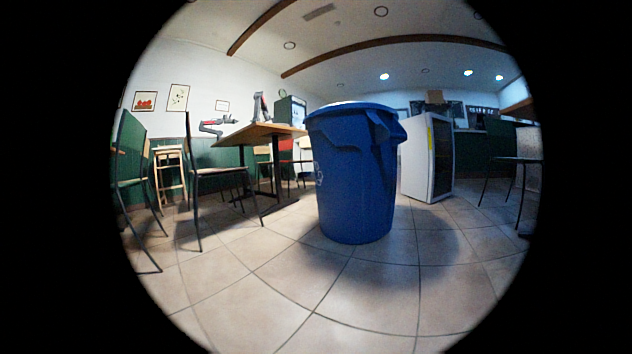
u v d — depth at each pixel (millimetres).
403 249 551
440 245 485
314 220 1012
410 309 224
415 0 654
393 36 1638
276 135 1200
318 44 2078
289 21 1354
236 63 1939
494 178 1267
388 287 348
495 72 1129
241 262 490
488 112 2269
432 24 1002
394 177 660
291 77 3342
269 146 2918
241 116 2310
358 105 533
